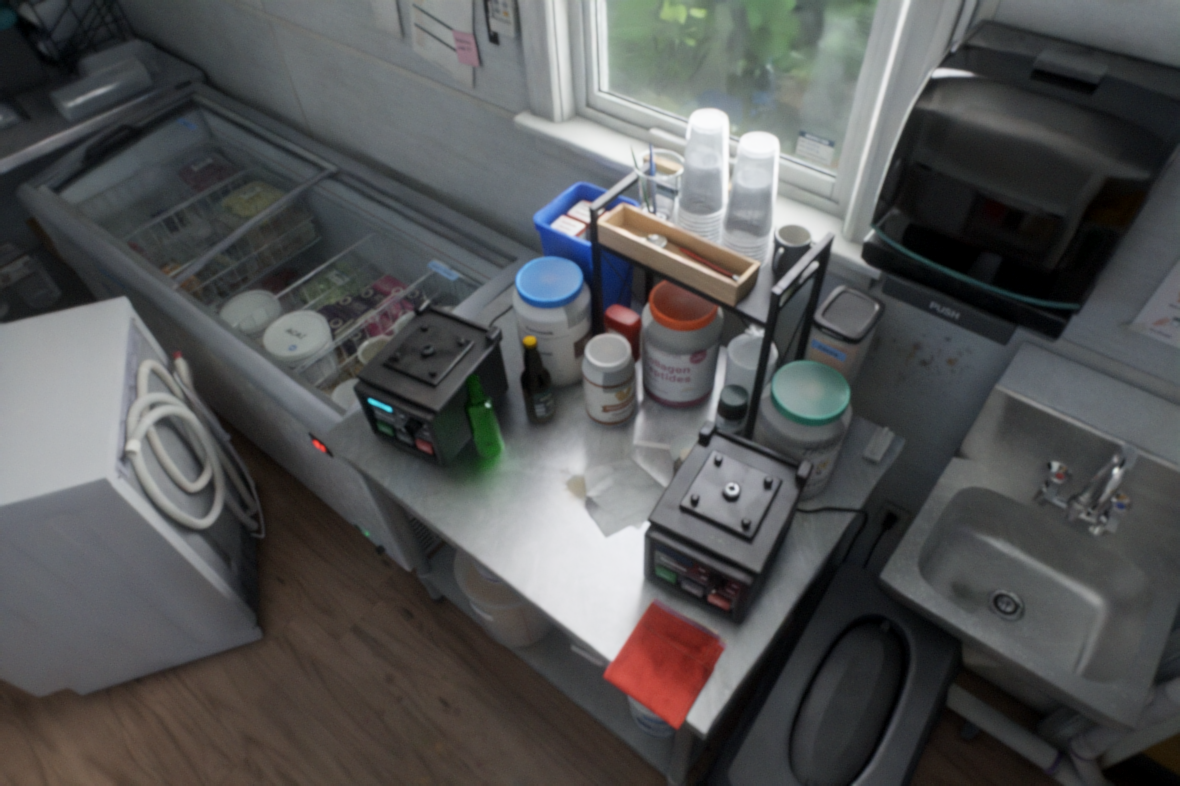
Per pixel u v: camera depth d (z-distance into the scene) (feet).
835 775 4.195
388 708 6.819
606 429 5.225
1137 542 4.465
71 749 6.684
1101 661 4.310
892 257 3.697
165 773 6.526
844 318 4.348
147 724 6.800
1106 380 4.152
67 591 5.822
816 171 4.765
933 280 3.635
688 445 5.076
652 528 4.082
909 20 3.586
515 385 5.516
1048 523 4.630
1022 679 6.458
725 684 4.074
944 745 6.447
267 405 6.575
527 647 6.470
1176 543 4.295
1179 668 4.778
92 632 6.309
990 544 4.929
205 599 6.487
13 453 5.211
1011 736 6.079
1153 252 3.603
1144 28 3.081
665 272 4.478
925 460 5.510
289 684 6.991
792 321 5.476
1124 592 4.482
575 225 5.295
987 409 4.549
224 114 8.496
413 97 6.710
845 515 4.719
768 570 4.498
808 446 4.295
